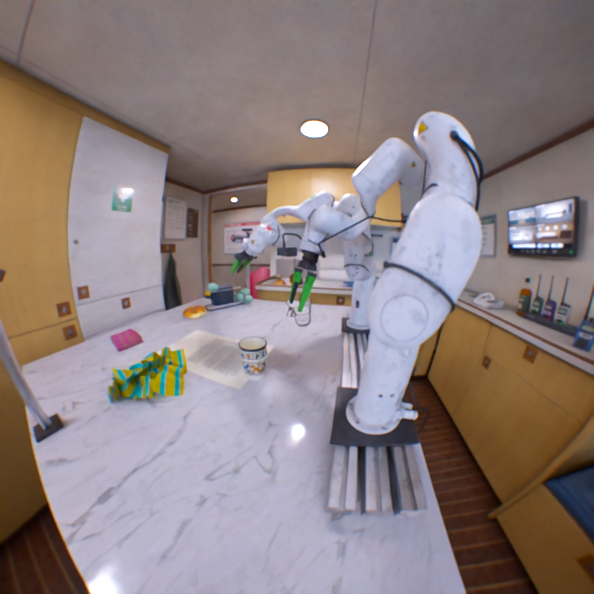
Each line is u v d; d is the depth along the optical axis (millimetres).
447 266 144
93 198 520
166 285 1638
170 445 229
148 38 191
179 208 1743
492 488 299
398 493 138
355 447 241
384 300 187
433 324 162
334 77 490
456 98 403
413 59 304
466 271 138
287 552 86
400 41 251
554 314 425
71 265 461
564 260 373
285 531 113
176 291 1724
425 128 181
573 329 271
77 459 111
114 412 248
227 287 1240
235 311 1153
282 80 523
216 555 72
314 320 1032
